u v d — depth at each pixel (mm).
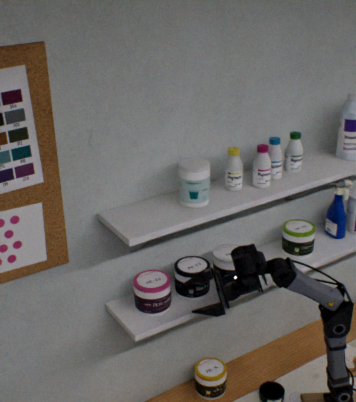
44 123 1464
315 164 1943
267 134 1905
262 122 1876
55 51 1431
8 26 1352
